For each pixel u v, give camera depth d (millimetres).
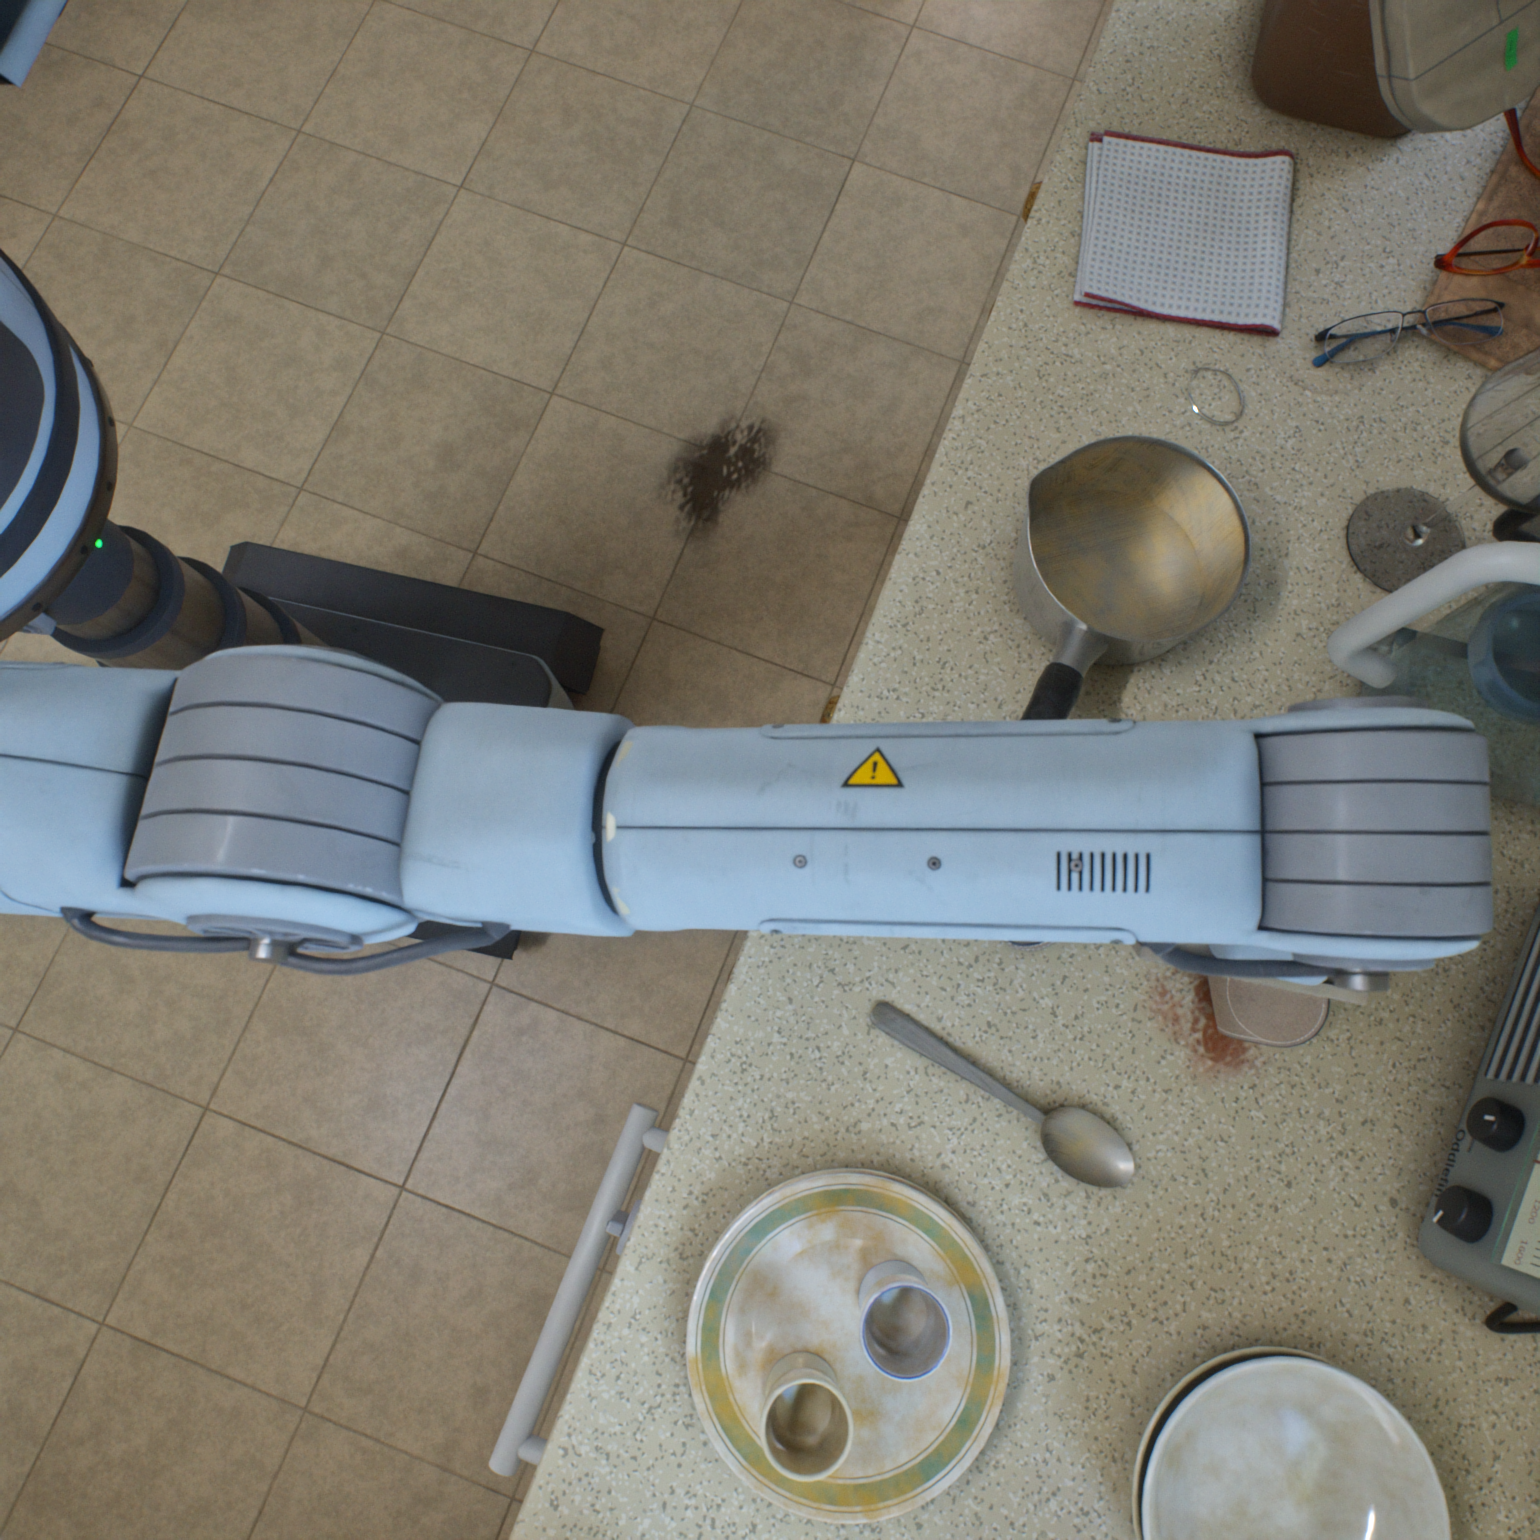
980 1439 593
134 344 1752
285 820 344
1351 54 738
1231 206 780
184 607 950
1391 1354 627
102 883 367
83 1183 1485
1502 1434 619
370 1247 1474
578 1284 812
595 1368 618
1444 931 305
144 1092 1511
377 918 367
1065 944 673
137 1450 1418
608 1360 619
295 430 1725
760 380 1757
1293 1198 644
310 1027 1533
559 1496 604
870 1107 651
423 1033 1534
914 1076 655
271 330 1761
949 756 345
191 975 1545
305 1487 1412
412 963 1554
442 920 392
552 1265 1473
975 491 736
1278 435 749
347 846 351
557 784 360
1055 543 725
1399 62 502
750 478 1720
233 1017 1534
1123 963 671
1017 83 1886
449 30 1888
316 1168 1494
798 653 1661
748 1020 660
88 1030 1527
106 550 851
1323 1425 589
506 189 1824
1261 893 329
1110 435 746
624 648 1658
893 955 670
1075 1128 648
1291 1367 570
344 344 1758
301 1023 1534
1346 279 775
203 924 356
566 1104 1517
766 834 349
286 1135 1503
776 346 1771
